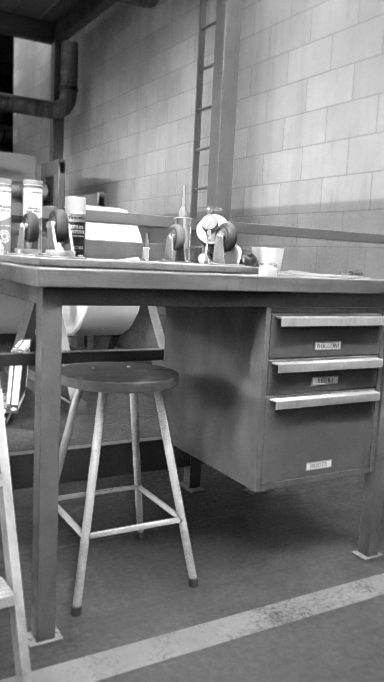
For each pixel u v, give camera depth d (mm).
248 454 1792
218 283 1583
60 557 1937
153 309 4234
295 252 4066
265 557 2003
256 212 4409
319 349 1814
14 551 1324
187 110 5167
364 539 2033
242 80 4509
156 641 1537
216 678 1413
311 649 1536
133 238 3986
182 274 1529
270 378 1743
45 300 1396
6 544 1332
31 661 1440
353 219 3627
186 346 2073
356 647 1553
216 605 1711
